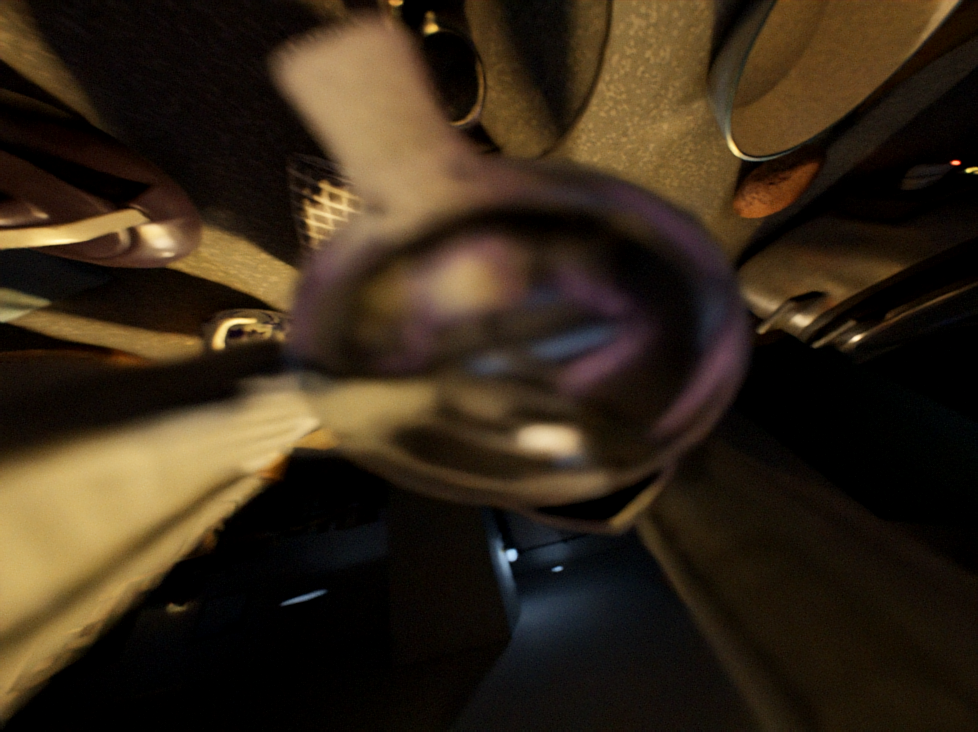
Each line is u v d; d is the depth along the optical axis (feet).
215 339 0.699
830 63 0.666
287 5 0.471
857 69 0.647
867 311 1.050
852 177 1.095
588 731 3.841
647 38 0.609
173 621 11.939
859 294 1.024
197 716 7.372
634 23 0.584
